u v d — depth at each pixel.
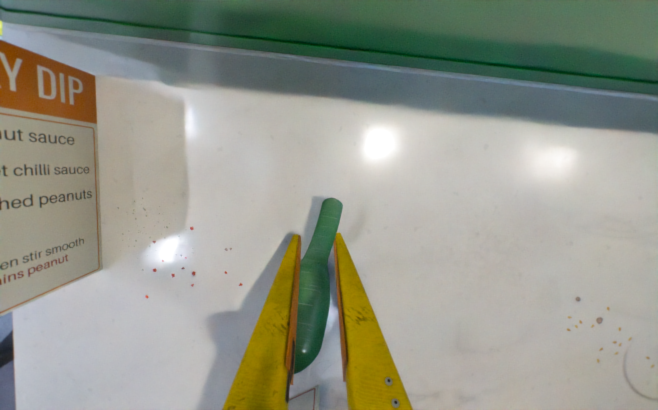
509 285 0.193
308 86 0.177
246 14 0.129
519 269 0.191
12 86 0.131
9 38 0.174
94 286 0.194
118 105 0.178
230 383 0.202
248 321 0.196
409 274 0.192
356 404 0.085
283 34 0.145
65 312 0.196
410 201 0.186
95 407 0.205
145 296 0.194
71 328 0.197
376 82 0.176
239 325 0.197
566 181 0.184
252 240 0.189
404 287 0.193
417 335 0.197
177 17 0.139
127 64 0.175
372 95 0.177
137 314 0.196
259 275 0.192
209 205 0.186
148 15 0.140
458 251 0.190
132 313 0.196
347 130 0.180
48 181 0.150
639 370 0.200
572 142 0.180
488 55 0.144
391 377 0.091
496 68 0.157
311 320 0.193
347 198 0.185
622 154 0.181
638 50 0.123
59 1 0.135
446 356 0.199
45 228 0.150
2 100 0.127
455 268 0.191
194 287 0.193
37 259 0.147
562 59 0.140
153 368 0.201
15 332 0.198
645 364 0.200
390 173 0.183
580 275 0.192
